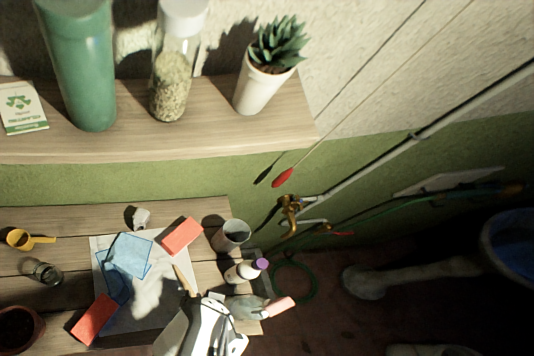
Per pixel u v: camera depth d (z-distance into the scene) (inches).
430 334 61.70
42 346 24.69
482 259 42.89
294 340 59.31
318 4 14.82
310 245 64.16
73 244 28.60
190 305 13.88
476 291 65.72
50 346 24.72
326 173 31.06
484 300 65.06
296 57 13.18
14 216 29.37
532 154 34.33
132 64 15.92
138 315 26.12
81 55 10.94
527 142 31.59
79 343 24.94
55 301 26.25
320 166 29.40
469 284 66.24
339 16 15.55
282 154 26.20
